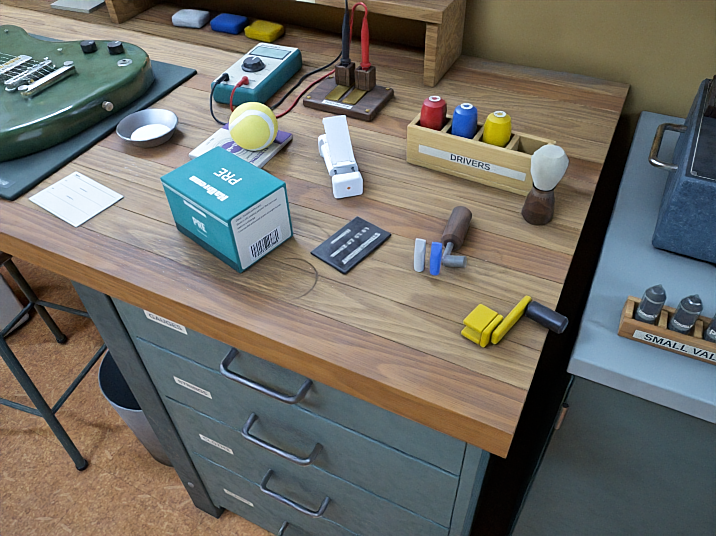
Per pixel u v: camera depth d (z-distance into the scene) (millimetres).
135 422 1265
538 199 674
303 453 860
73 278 711
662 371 591
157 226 718
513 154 708
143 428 1282
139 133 867
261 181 643
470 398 529
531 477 878
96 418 1550
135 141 823
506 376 545
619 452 709
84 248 692
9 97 861
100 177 796
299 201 746
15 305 1729
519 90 938
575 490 808
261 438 898
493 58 1019
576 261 1225
